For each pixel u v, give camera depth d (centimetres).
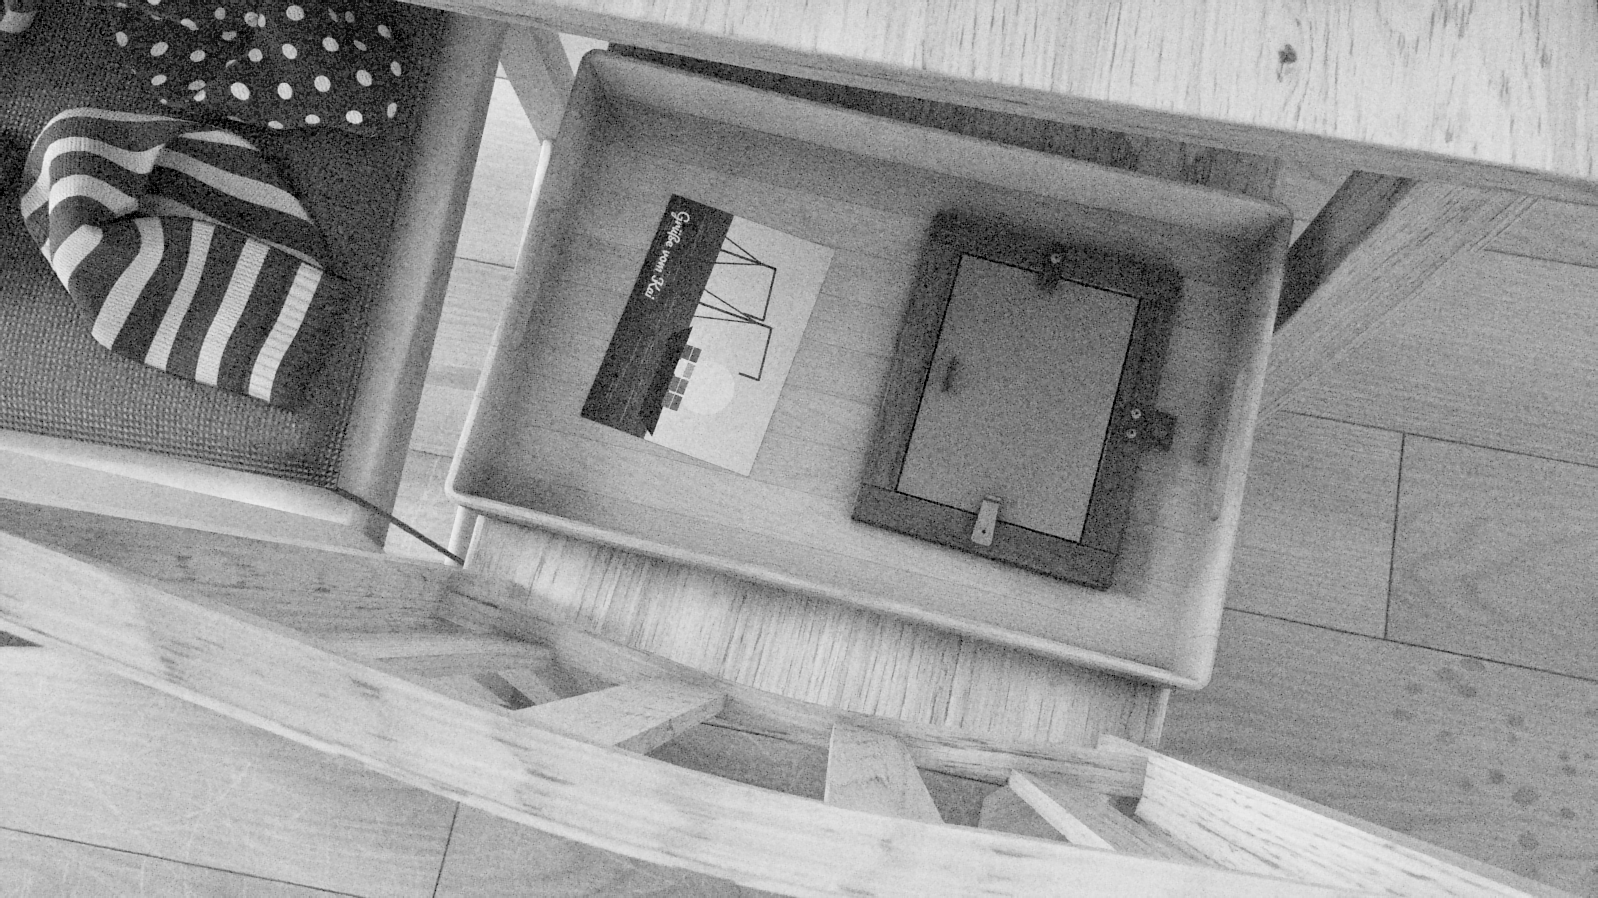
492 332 126.3
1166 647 72.9
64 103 76.8
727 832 26.6
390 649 44.5
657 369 76.9
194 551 39.1
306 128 76.6
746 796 26.8
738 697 61.1
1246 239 78.3
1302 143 49.3
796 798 27.3
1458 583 119.9
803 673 73.2
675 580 74.5
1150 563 74.0
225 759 116.9
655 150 80.3
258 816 115.7
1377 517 121.5
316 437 73.9
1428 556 120.5
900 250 78.6
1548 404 123.9
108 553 34.9
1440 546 120.8
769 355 77.1
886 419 75.0
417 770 27.0
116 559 35.3
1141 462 75.4
